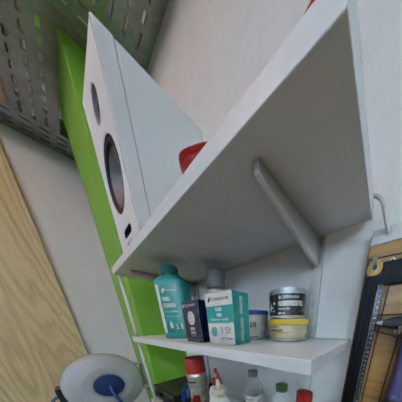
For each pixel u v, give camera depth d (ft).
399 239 0.862
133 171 1.085
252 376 1.563
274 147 0.528
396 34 0.724
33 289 2.526
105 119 1.040
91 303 3.090
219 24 1.160
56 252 2.663
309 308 1.285
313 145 0.525
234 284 1.777
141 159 1.104
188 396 1.932
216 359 2.442
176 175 1.281
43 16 1.405
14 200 2.266
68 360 2.960
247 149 0.532
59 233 2.650
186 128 1.272
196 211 0.818
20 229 2.344
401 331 0.849
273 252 1.312
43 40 1.523
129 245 1.253
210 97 1.355
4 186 2.193
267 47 1.025
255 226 0.955
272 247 1.225
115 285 2.631
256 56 1.074
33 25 1.446
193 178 0.646
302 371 0.575
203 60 1.305
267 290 1.529
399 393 0.963
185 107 1.539
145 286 2.347
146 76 1.047
